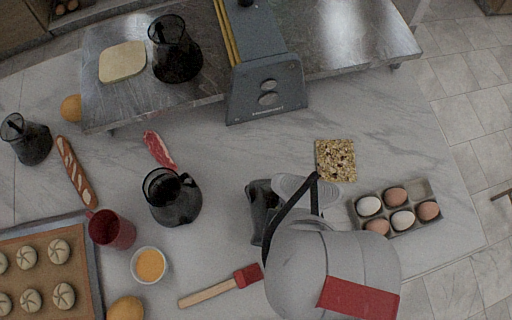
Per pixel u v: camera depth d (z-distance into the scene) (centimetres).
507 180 165.9
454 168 79.7
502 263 148.8
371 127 85.0
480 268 149.1
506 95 187.2
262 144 84.4
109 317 63.7
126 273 73.6
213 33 83.5
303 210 38.4
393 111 86.5
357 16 84.6
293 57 67.4
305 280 21.6
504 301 141.1
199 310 70.1
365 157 82.0
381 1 86.8
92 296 71.2
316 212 36.6
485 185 165.7
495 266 148.6
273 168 81.9
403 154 81.8
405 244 73.4
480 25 210.5
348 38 81.7
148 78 79.1
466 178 167.9
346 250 22.8
